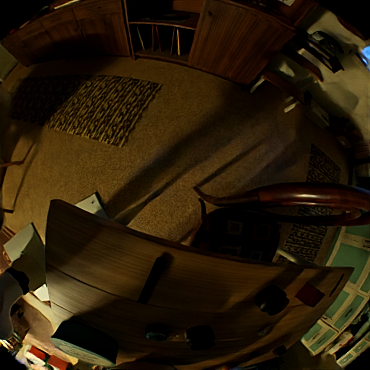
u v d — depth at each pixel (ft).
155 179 3.083
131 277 0.666
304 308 0.878
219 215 1.698
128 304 0.666
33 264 1.068
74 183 2.858
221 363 0.811
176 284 0.695
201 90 3.127
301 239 3.622
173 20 1.419
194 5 1.179
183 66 3.041
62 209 0.612
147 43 2.400
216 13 0.953
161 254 0.681
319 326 2.105
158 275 0.662
